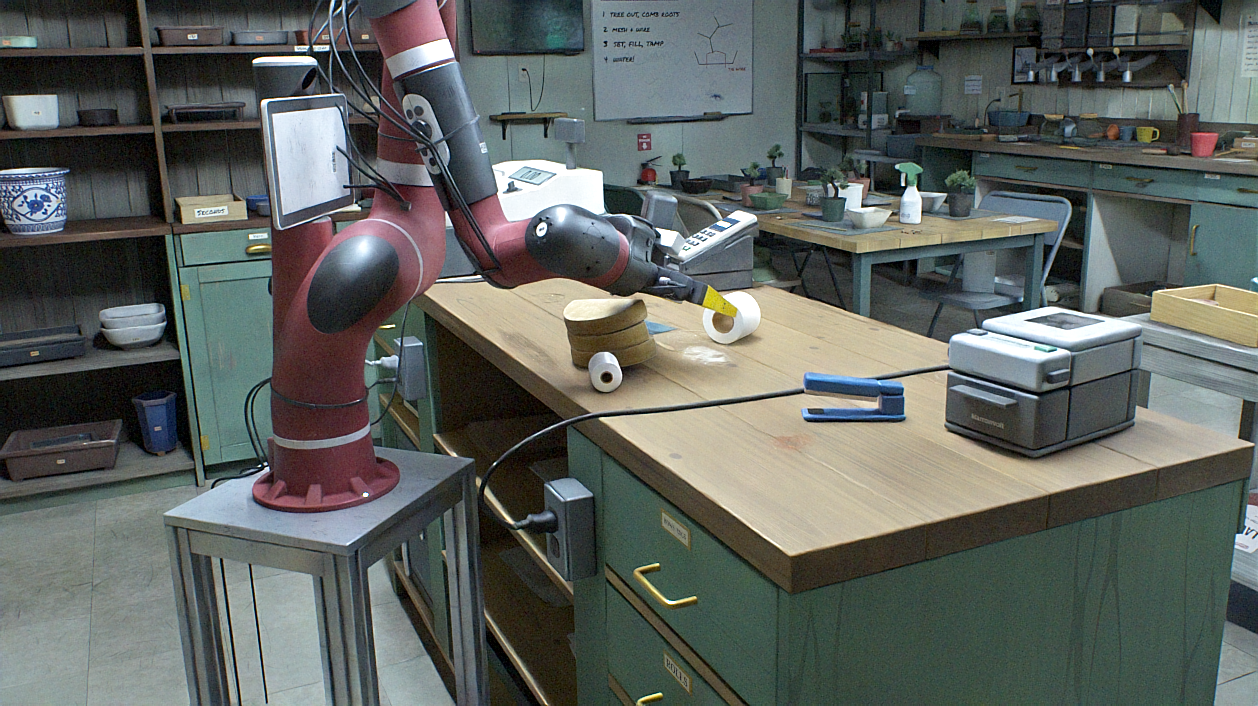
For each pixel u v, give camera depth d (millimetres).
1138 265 5404
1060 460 1188
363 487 1541
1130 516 1161
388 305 1502
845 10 7675
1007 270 6119
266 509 1516
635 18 7018
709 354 1648
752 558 1044
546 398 1543
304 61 1424
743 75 7438
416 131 1401
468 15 6579
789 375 1531
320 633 1855
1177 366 2504
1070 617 1157
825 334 1751
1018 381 1186
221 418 3637
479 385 2253
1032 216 4272
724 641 1122
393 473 1606
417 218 1616
